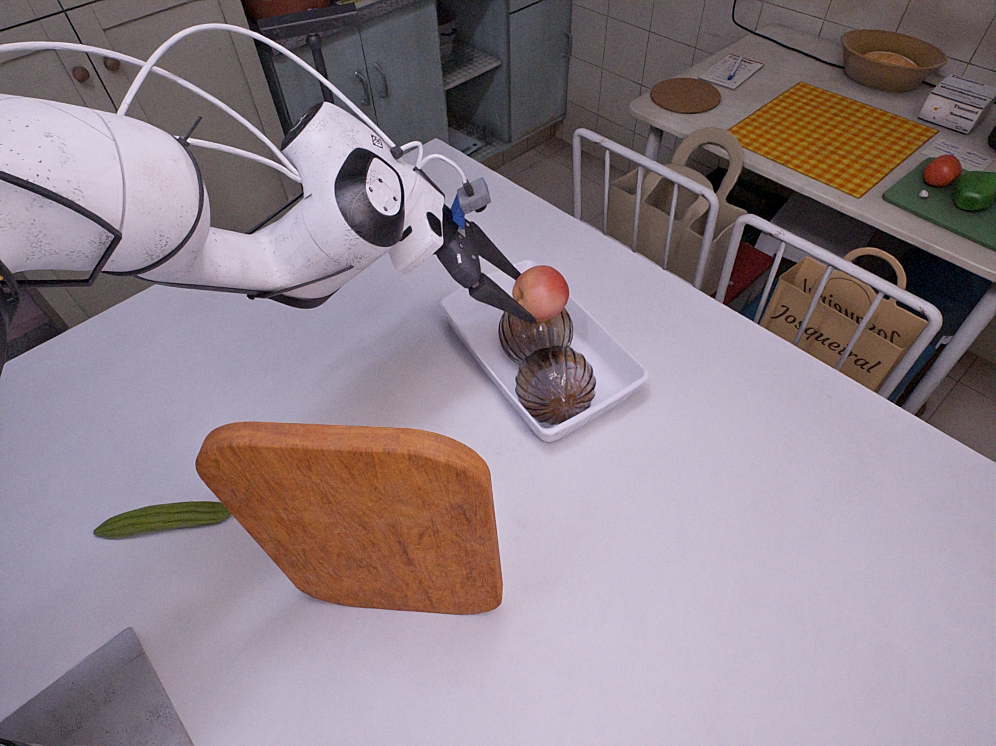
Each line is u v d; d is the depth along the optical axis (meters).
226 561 0.832
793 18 1.853
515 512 0.859
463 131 2.738
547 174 2.732
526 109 2.597
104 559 0.842
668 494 0.866
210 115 1.712
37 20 1.342
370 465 0.482
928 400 1.889
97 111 0.411
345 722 0.704
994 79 1.572
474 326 1.071
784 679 0.711
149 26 1.495
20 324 2.280
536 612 0.772
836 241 1.715
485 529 0.559
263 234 0.651
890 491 0.853
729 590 0.778
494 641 0.752
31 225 0.366
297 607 0.789
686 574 0.793
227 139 1.782
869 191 1.338
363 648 0.754
